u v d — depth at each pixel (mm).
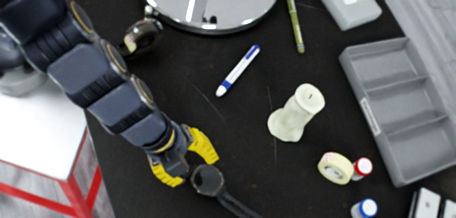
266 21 826
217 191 637
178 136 507
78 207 957
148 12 739
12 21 300
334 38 847
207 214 653
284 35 821
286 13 845
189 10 760
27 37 315
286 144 729
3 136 745
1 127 751
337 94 793
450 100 1826
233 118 728
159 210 639
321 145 743
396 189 740
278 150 722
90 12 751
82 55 347
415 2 2034
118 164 654
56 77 350
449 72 1894
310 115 650
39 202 1099
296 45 818
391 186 740
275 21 831
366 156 754
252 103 747
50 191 1310
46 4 307
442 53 1933
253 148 714
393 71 844
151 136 464
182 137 511
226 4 783
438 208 743
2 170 1297
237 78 760
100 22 747
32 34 314
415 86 842
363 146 761
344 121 773
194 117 713
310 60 811
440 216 720
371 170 745
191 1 769
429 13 2027
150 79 724
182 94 725
